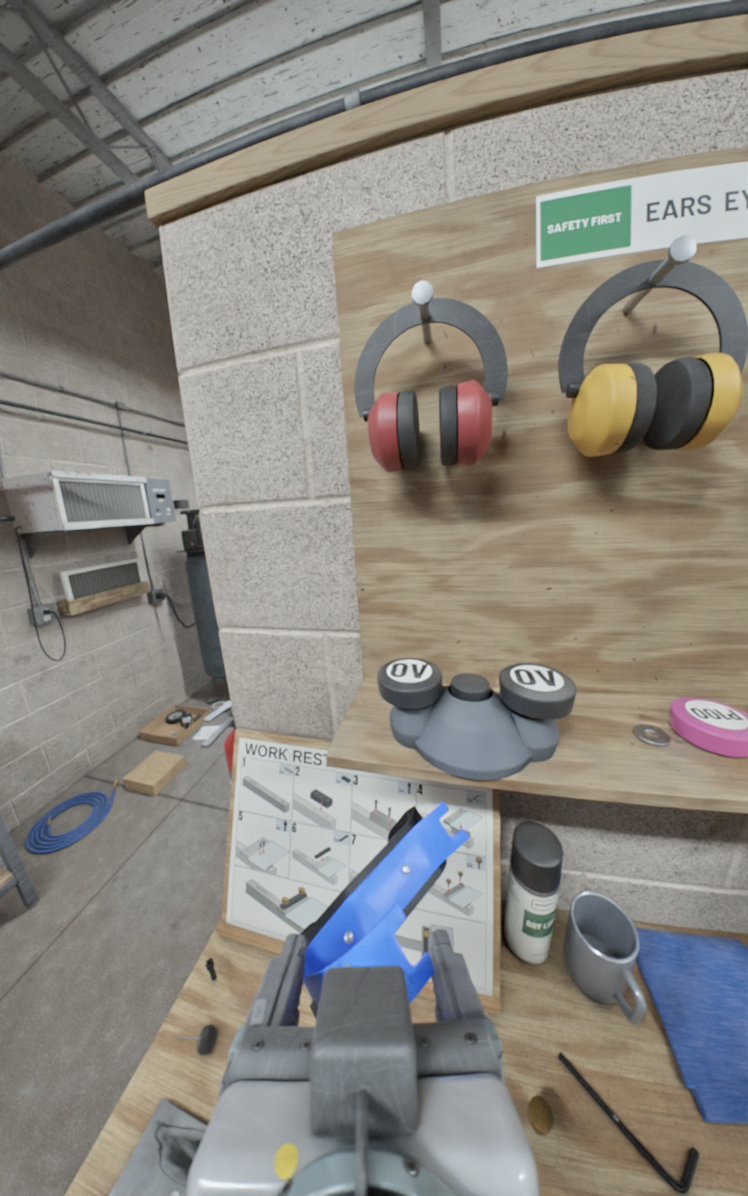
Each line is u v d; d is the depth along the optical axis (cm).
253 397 43.4
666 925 44.6
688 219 28.0
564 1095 30.6
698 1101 28.3
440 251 33.6
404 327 31.8
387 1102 7.8
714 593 34.4
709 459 31.9
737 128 26.2
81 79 119.2
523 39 119.1
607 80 27.4
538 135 30.2
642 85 27.3
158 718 239.6
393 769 30.7
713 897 43.1
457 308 30.4
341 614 47.4
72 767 185.6
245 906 48.4
